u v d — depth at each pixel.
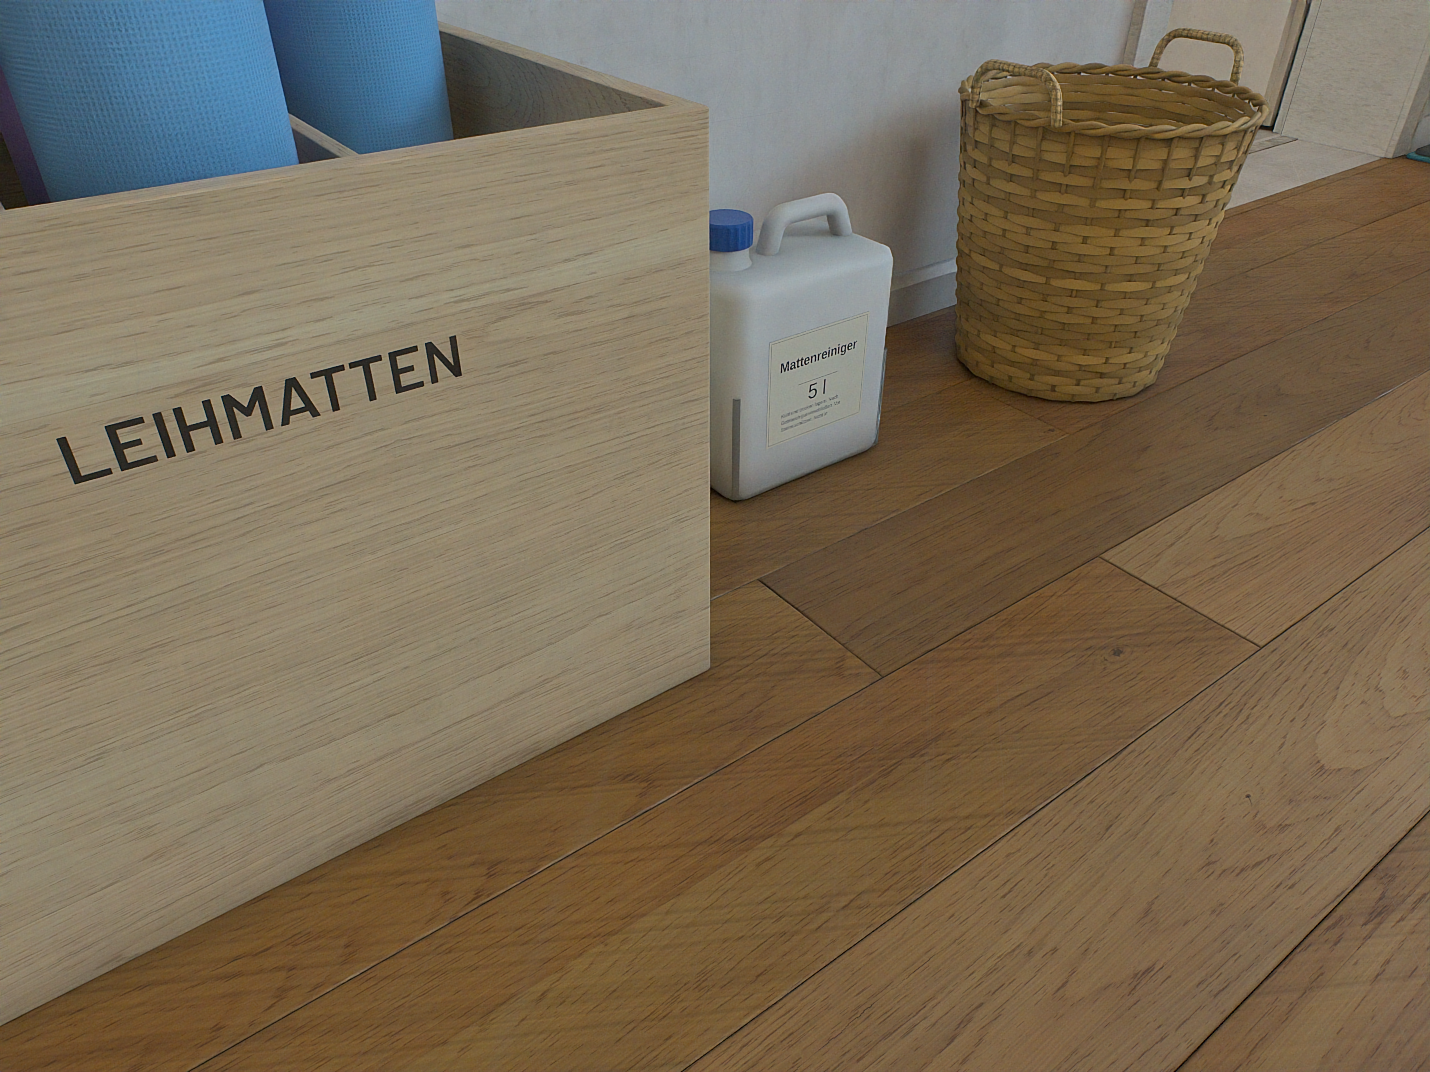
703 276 0.601
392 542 0.555
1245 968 0.578
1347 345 1.268
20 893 0.517
